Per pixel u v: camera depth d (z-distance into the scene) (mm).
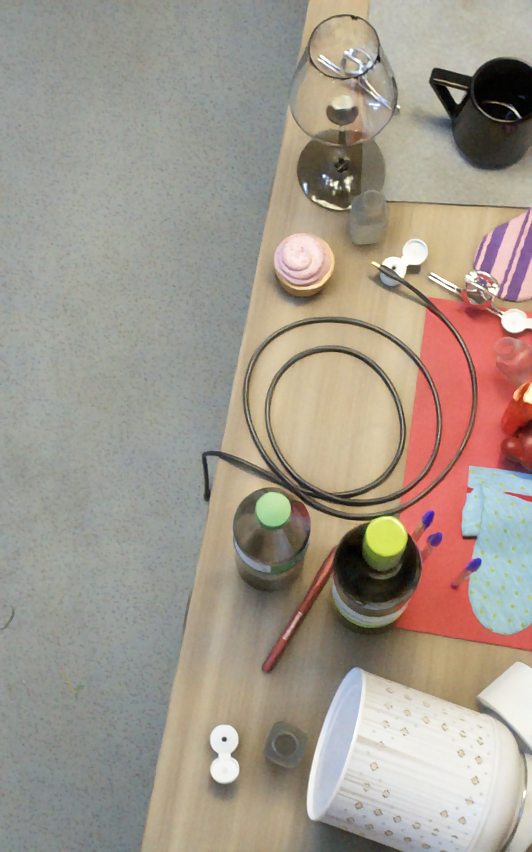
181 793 1236
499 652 1271
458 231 1389
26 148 2402
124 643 2162
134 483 2234
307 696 1259
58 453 2248
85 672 2150
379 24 1450
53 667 2152
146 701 2138
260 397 1339
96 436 2257
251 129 2414
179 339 2304
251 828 1228
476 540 1292
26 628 2169
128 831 2085
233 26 2470
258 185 2384
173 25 2470
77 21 2471
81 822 2089
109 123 2416
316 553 1296
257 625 1277
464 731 1135
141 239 2355
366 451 1324
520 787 1137
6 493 2229
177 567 2196
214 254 2348
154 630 2168
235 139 2408
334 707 1228
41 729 2126
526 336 1355
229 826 1228
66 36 2463
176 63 2449
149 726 2127
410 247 1361
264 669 1257
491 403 1336
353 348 1354
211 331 2309
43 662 2154
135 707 2135
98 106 2425
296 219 1392
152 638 2164
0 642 2163
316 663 1267
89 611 2176
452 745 1122
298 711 1255
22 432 2258
